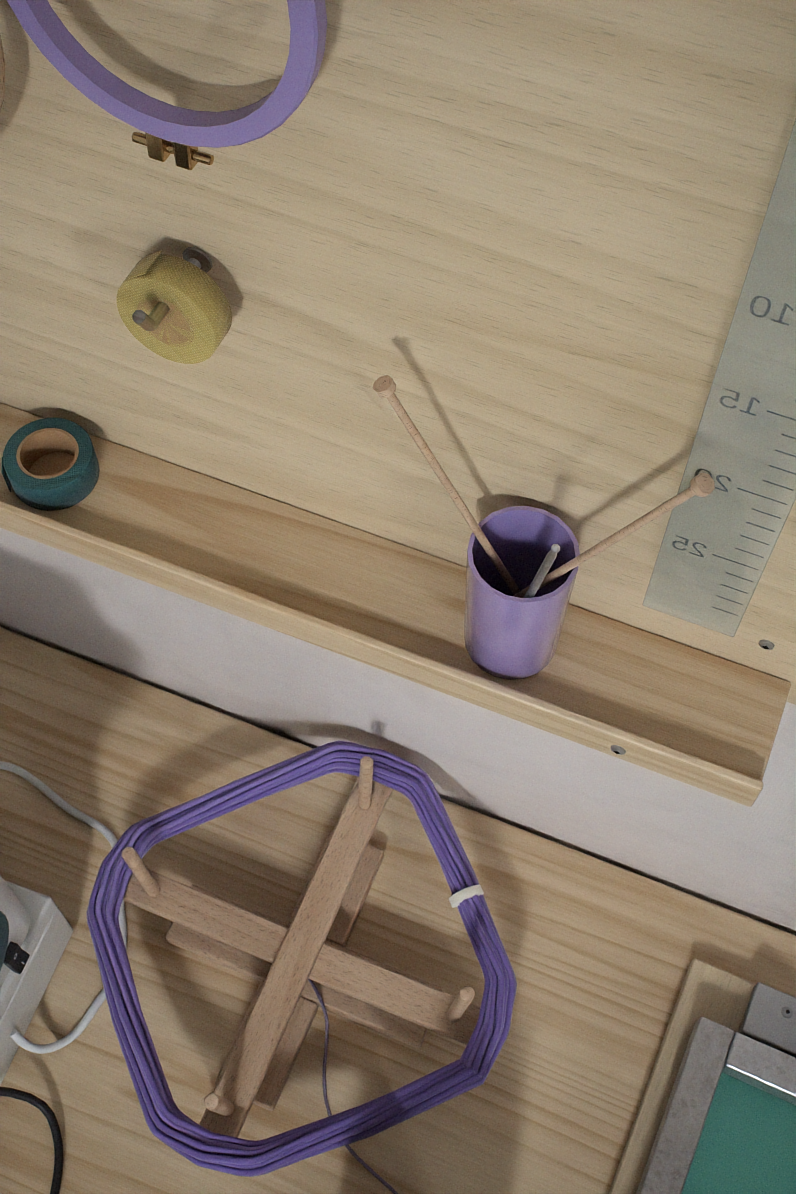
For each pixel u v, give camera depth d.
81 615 1.081
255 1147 0.899
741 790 0.676
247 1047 0.946
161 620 1.026
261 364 0.661
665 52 0.434
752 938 1.034
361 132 0.512
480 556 0.677
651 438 0.593
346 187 0.539
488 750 0.989
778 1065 0.949
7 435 0.783
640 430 0.591
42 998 1.012
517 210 0.514
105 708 1.123
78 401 0.759
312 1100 0.978
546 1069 0.988
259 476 0.750
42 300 0.690
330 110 0.509
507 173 0.501
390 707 0.994
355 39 0.477
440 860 1.000
